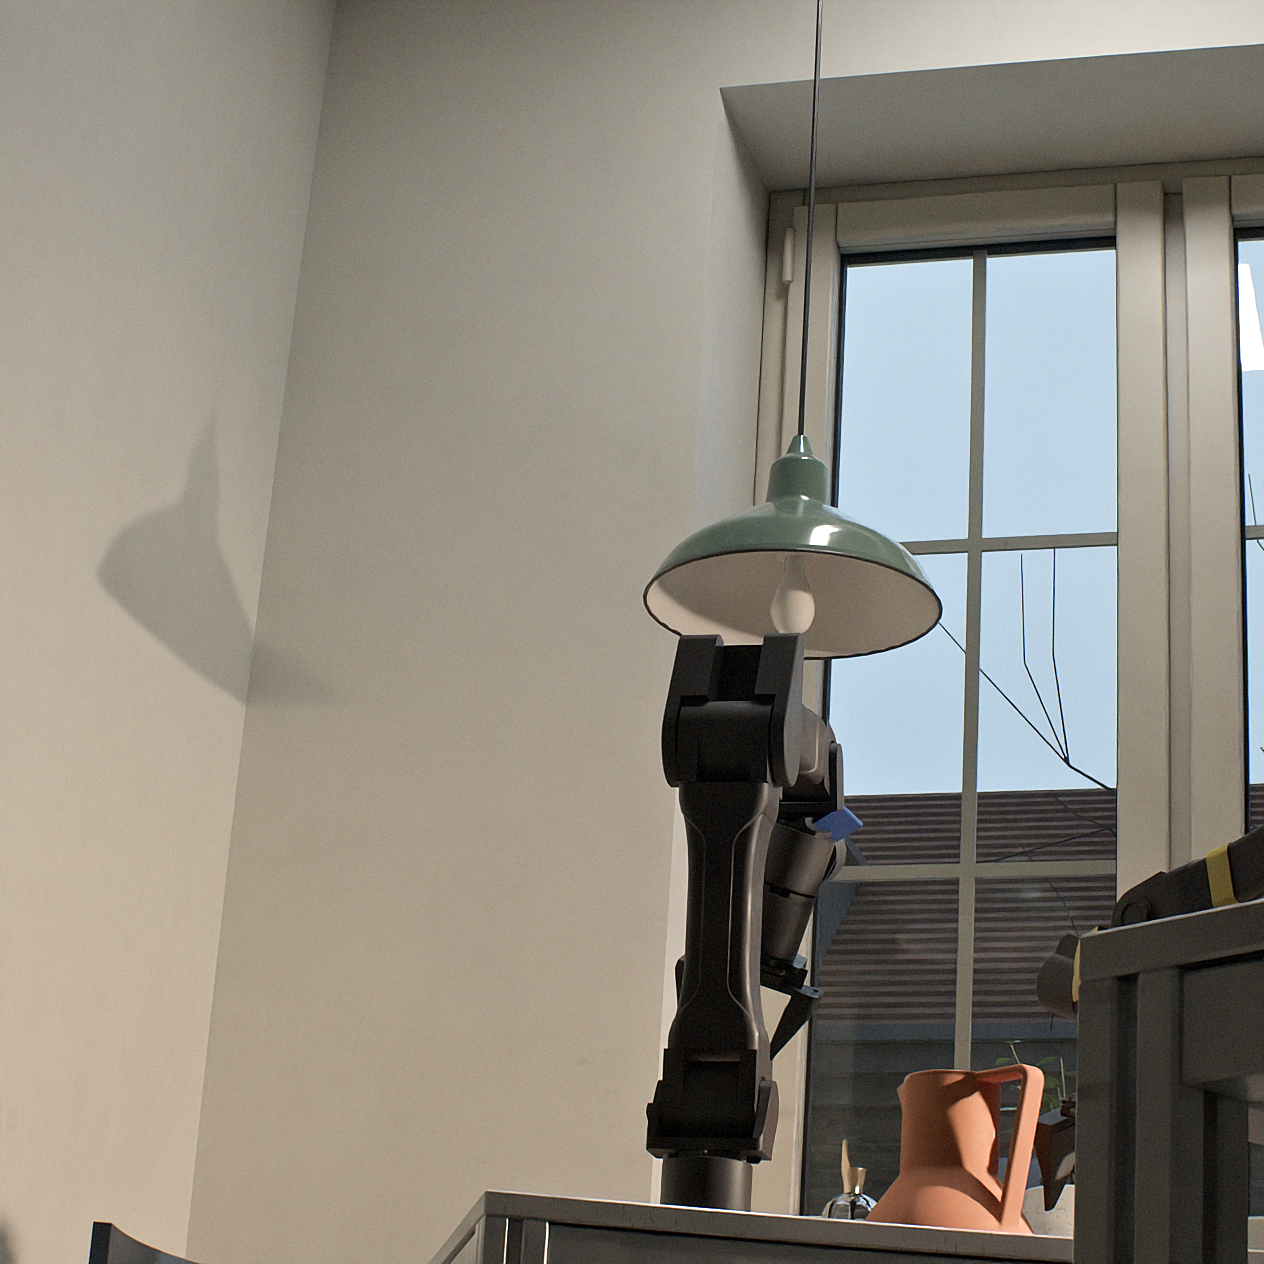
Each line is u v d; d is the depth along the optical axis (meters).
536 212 3.571
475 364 3.511
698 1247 1.685
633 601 3.332
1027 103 3.559
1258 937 0.844
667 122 3.570
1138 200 3.635
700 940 1.974
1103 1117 0.867
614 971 3.169
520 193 3.588
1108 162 3.683
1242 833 3.296
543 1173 3.103
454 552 3.420
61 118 2.996
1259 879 2.272
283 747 3.383
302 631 3.435
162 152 3.241
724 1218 1.692
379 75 3.718
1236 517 3.440
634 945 3.174
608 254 3.519
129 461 3.134
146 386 3.183
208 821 3.299
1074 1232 0.862
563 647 3.334
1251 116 3.549
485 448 3.462
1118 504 3.489
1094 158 3.676
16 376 2.884
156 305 3.215
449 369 3.518
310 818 3.339
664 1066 1.947
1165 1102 0.851
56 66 2.987
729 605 2.978
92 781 3.016
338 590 3.443
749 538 2.741
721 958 1.965
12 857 2.836
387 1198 3.139
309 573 3.462
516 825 3.266
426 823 3.297
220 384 3.381
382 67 3.722
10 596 2.855
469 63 3.686
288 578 3.468
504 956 3.210
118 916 3.061
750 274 3.689
